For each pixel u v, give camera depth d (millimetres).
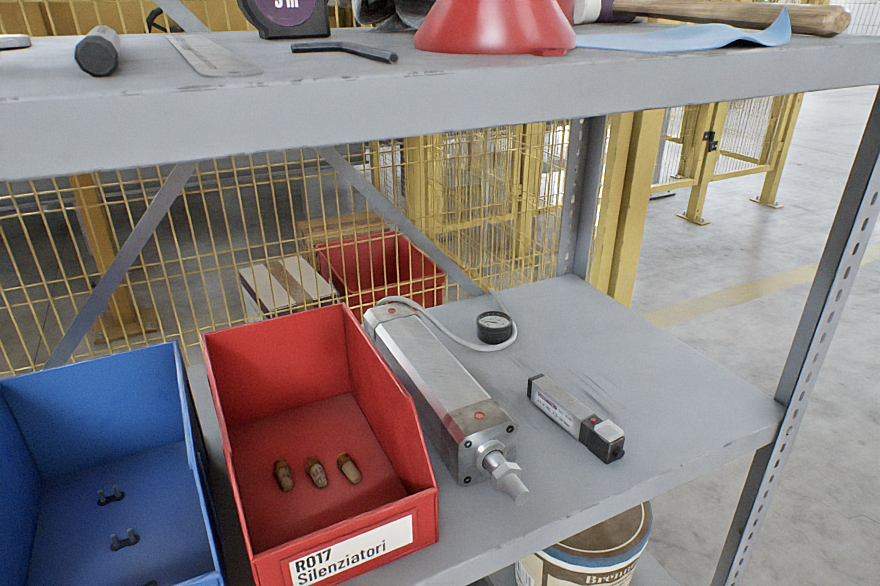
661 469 570
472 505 531
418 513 467
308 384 644
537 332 800
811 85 418
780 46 402
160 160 247
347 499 532
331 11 3399
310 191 2321
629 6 647
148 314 1905
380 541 456
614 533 757
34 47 420
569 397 624
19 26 1525
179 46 411
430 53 366
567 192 894
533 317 837
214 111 249
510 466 512
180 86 241
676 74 356
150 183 2079
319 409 648
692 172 2572
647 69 345
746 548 741
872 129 519
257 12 465
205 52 368
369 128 283
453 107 298
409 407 478
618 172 1013
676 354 750
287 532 500
